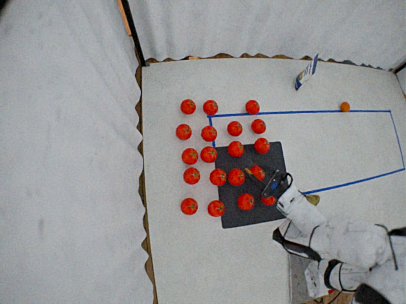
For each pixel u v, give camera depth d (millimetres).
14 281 137
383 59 942
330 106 945
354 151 888
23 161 191
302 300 695
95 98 434
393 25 646
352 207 818
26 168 195
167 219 794
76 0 302
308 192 833
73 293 236
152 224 787
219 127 894
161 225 787
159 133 879
